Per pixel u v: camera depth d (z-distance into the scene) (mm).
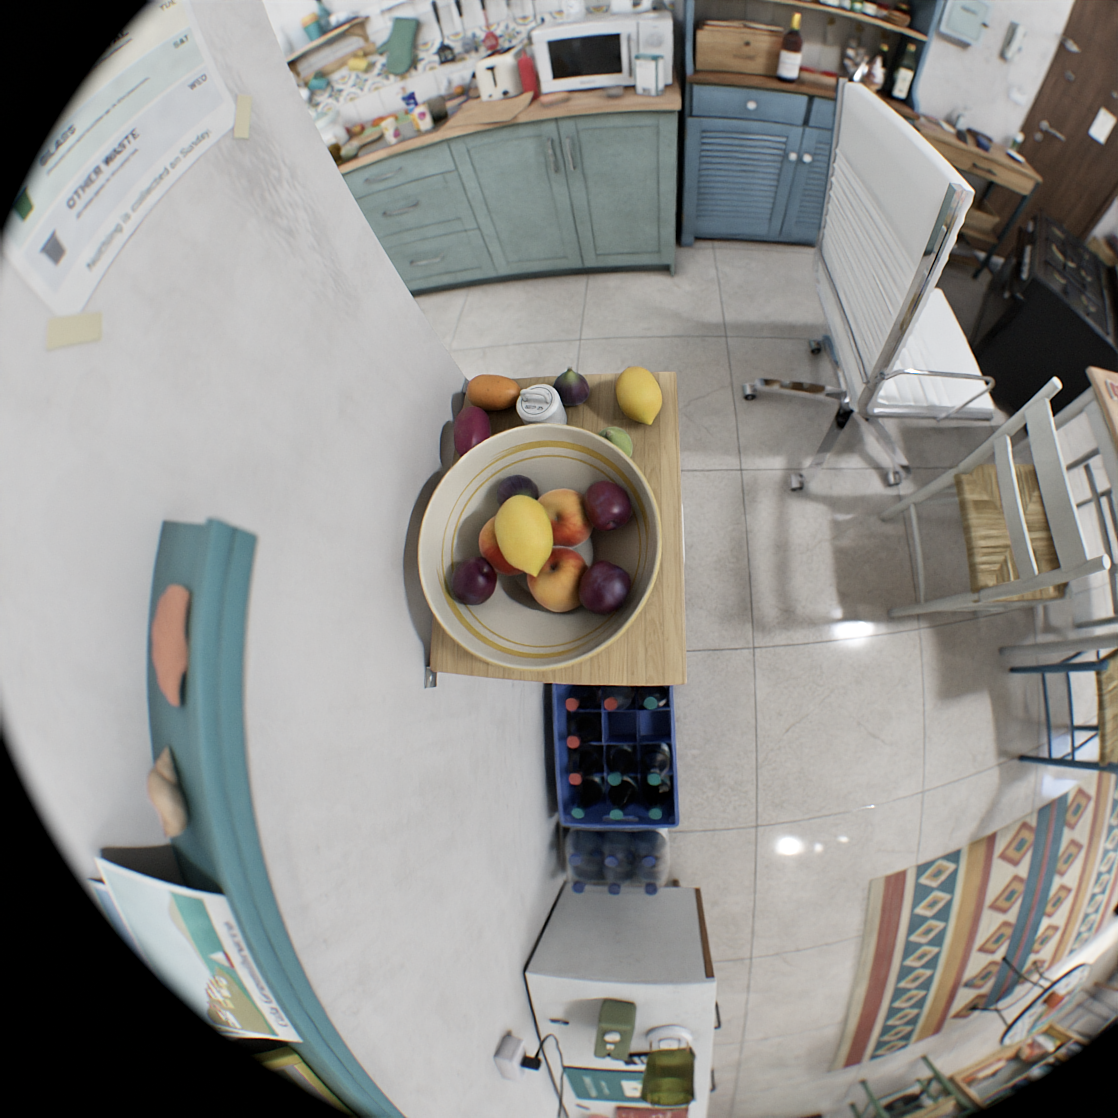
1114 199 1187
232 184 147
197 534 136
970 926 729
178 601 116
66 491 61
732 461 1458
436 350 527
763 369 1600
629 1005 400
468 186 1230
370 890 232
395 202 1225
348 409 350
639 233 1533
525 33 996
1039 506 910
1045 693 953
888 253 646
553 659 390
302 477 286
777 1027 621
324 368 308
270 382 241
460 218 1369
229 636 124
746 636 1246
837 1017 612
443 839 404
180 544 134
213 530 124
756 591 1297
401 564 444
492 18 895
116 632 88
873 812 1010
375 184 1116
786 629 1251
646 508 449
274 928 64
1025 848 844
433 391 527
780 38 918
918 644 1214
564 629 436
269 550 242
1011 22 583
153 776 66
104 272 64
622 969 492
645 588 407
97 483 86
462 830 460
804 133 1243
